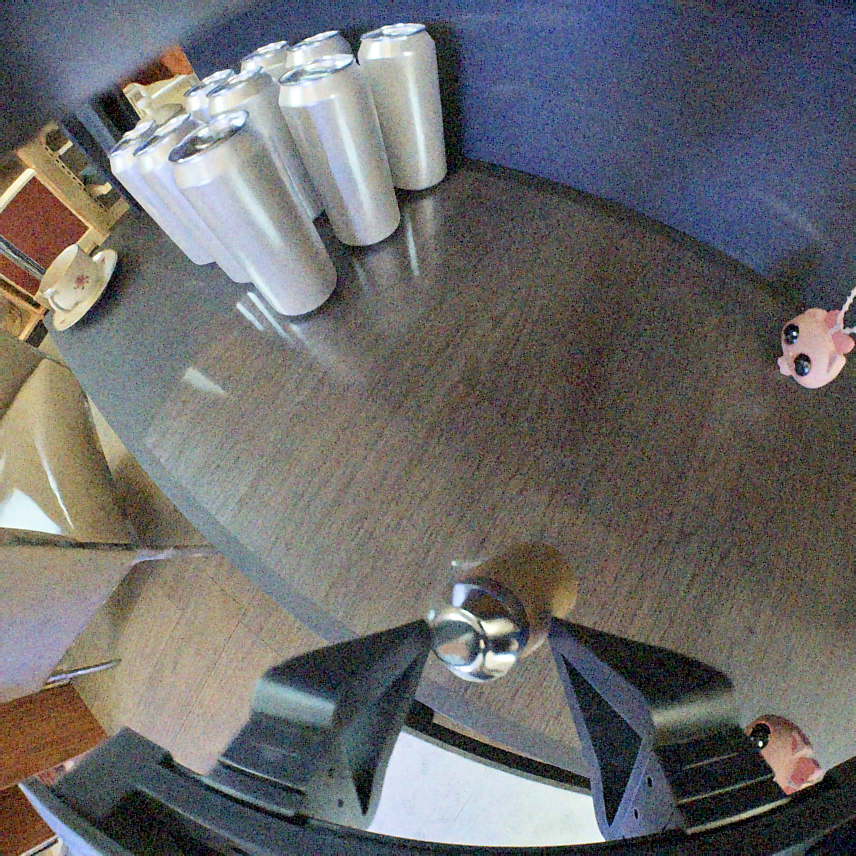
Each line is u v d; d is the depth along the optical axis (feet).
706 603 0.562
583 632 0.291
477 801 0.807
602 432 0.717
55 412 1.820
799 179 0.527
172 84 4.141
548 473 0.700
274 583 0.678
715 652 0.521
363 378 0.817
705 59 0.445
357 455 0.753
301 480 0.746
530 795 0.797
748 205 0.688
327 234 1.014
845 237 0.538
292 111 0.543
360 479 0.734
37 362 1.954
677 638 0.548
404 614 0.630
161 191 0.600
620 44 0.525
